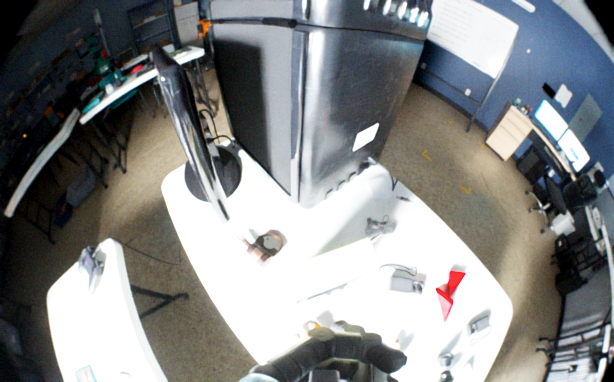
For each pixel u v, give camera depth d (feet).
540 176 4.905
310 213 1.676
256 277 1.352
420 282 1.329
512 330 2.421
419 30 0.716
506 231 4.062
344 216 1.682
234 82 1.172
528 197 5.108
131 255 3.060
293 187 1.335
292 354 0.353
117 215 3.505
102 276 1.096
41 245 2.181
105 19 3.538
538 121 4.280
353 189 1.847
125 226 3.390
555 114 3.023
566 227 3.469
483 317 1.124
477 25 3.572
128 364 0.740
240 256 1.427
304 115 0.838
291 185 1.343
